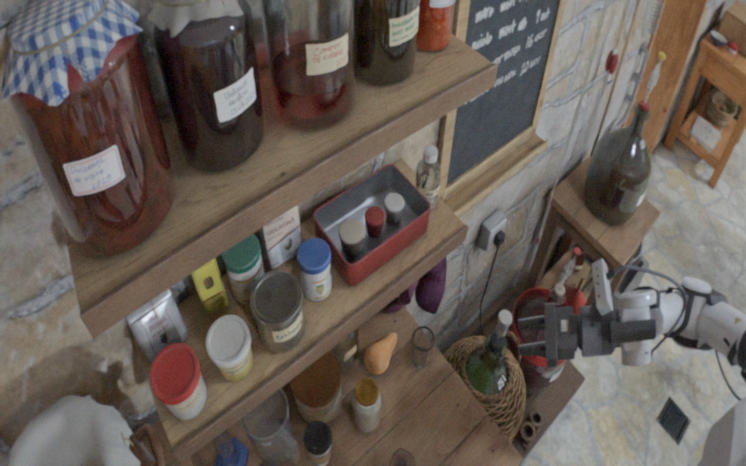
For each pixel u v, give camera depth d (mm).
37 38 315
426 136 1051
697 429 1849
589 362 2082
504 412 1424
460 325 1895
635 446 1827
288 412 1099
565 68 1370
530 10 1049
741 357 764
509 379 1445
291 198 538
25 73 324
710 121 3045
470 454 1047
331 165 556
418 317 1549
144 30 524
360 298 809
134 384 809
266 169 542
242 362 685
